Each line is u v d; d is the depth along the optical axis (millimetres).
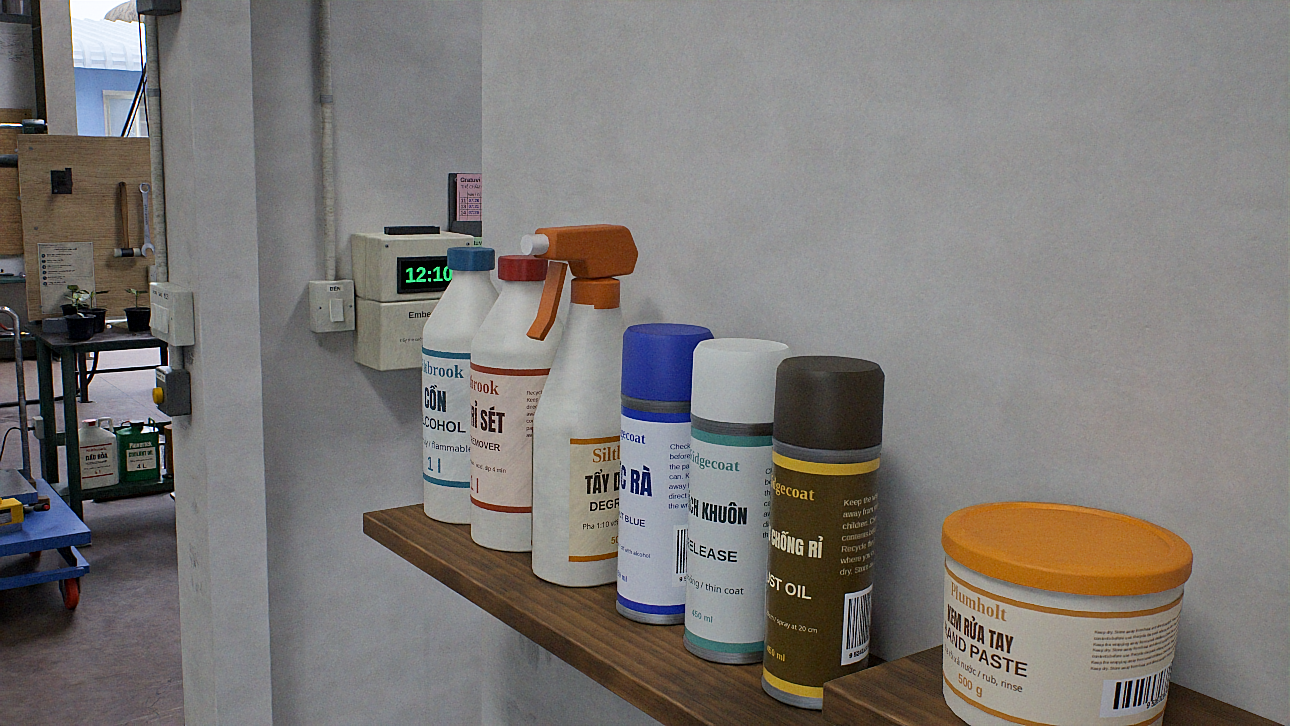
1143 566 552
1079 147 670
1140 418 654
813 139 835
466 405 1065
